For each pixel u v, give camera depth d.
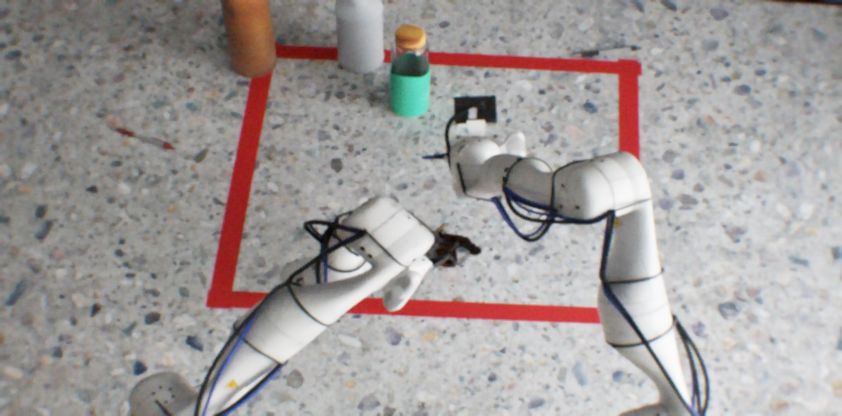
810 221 2.566
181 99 2.728
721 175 2.626
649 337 1.905
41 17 2.858
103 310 2.447
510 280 2.489
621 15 2.865
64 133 2.678
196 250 2.522
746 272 2.500
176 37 2.824
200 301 2.460
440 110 2.714
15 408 2.332
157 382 1.995
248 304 2.457
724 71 2.778
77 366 2.381
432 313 2.448
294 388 2.361
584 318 2.443
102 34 2.829
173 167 2.631
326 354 2.399
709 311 2.452
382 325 2.434
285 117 2.702
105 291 2.470
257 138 2.672
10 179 2.614
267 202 2.585
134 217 2.564
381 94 2.737
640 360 1.928
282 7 2.873
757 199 2.594
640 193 1.852
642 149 2.661
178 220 2.561
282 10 2.868
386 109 2.715
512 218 2.567
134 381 2.365
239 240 2.535
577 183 1.829
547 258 2.516
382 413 2.334
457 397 2.352
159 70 2.772
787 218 2.569
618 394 2.356
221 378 1.951
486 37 2.826
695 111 2.717
